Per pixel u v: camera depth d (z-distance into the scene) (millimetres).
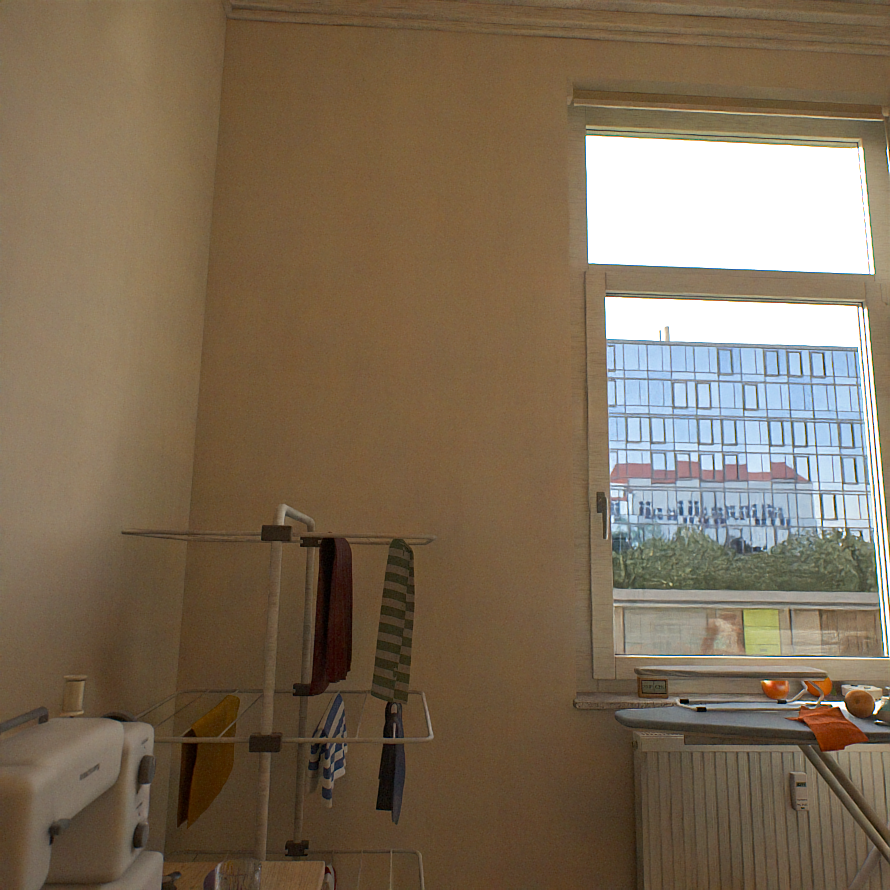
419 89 2560
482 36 2611
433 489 2320
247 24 2566
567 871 2148
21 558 1259
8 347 1200
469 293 2440
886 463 2537
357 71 2559
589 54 2623
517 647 2250
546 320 2440
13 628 1238
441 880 2124
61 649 1419
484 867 2137
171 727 2136
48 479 1348
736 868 2073
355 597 2248
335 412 2345
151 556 1924
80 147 1445
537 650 2252
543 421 2379
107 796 961
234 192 2454
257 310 2388
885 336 2620
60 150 1362
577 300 2596
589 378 2529
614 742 2218
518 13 2584
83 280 1474
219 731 1699
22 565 1263
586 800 2185
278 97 2524
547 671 2243
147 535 1649
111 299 1618
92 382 1529
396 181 2495
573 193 2667
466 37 2607
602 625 2385
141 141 1775
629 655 2393
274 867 1205
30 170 1256
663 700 2237
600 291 2587
